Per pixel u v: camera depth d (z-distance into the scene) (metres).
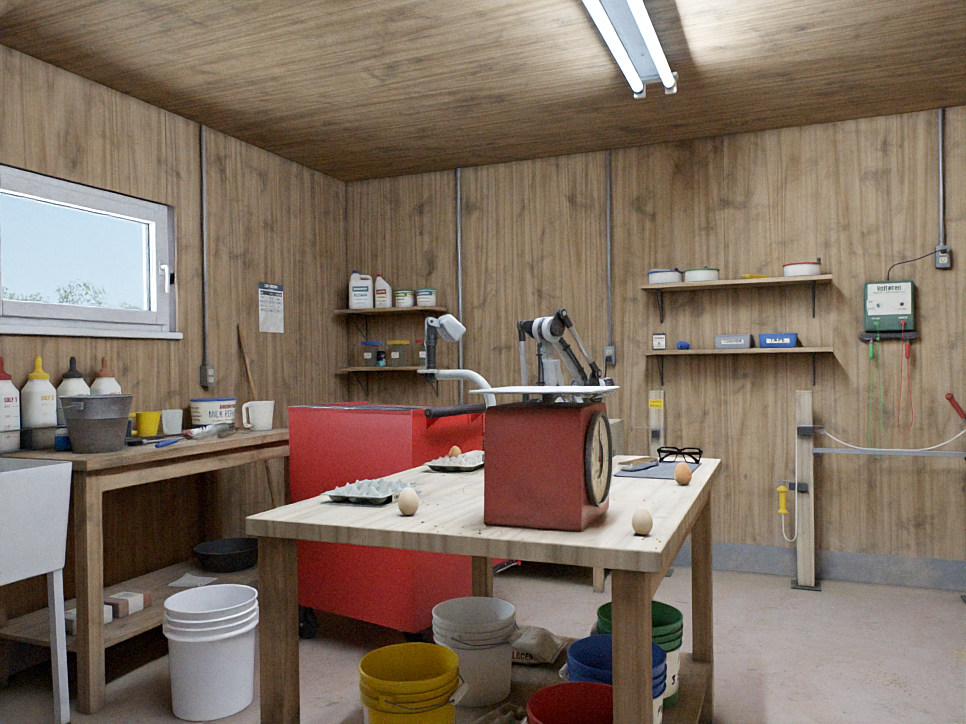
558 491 1.400
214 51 2.882
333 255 4.834
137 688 2.669
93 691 2.482
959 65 3.123
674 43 2.868
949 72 3.198
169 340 3.541
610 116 3.709
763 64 3.083
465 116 3.679
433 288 4.577
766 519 3.992
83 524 2.473
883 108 3.647
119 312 3.280
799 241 3.914
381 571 2.829
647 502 1.673
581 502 1.385
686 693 2.125
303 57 2.949
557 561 1.309
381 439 2.820
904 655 2.868
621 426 4.073
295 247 4.459
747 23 2.706
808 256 3.898
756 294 3.998
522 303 4.508
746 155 4.009
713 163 4.075
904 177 3.725
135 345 3.356
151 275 3.482
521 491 1.428
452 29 2.721
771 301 3.970
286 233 4.380
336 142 4.077
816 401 3.891
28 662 2.867
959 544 3.654
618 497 1.740
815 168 3.880
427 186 4.744
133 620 2.748
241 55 2.922
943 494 3.677
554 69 3.105
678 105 3.564
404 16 2.614
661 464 2.255
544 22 2.675
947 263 3.617
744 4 2.561
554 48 2.898
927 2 2.565
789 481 3.729
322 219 4.723
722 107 3.600
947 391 3.665
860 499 3.818
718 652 2.923
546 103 3.511
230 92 3.314
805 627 3.183
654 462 2.201
